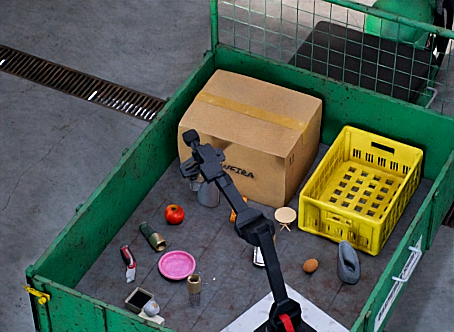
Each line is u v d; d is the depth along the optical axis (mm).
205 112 4610
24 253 5242
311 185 4510
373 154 4710
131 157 4457
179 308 4311
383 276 4046
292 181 4600
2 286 5119
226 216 4603
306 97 4663
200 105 4637
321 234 4511
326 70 4821
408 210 4619
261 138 4512
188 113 4609
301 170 4665
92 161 5617
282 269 4428
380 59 4863
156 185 4720
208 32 6242
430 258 5202
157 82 5984
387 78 4786
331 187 4687
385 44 4926
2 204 5439
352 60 4861
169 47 6164
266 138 4512
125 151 4458
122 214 4542
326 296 4341
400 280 4104
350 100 4660
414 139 4635
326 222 4470
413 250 4198
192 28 6265
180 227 4567
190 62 6084
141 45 6176
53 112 5844
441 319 4981
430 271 5154
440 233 5298
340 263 4351
